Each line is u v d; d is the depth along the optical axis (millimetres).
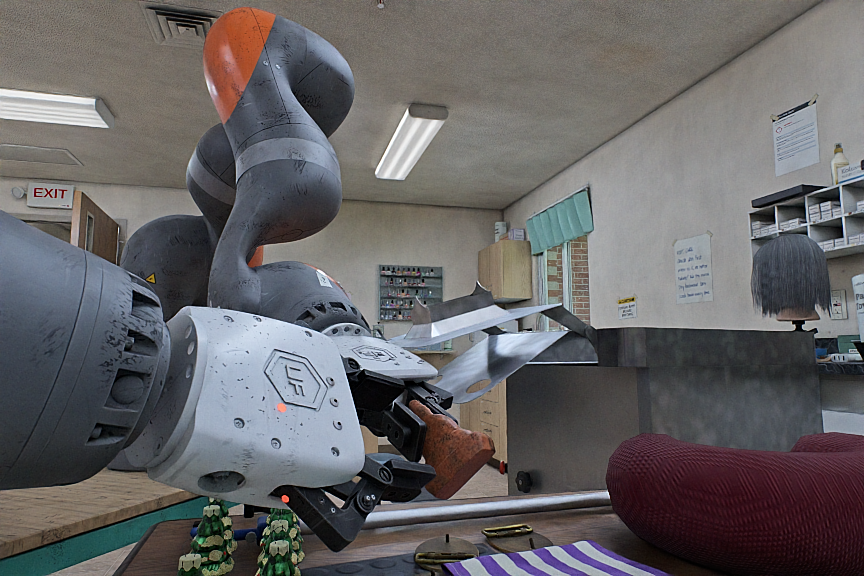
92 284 222
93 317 215
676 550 474
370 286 5289
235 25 740
